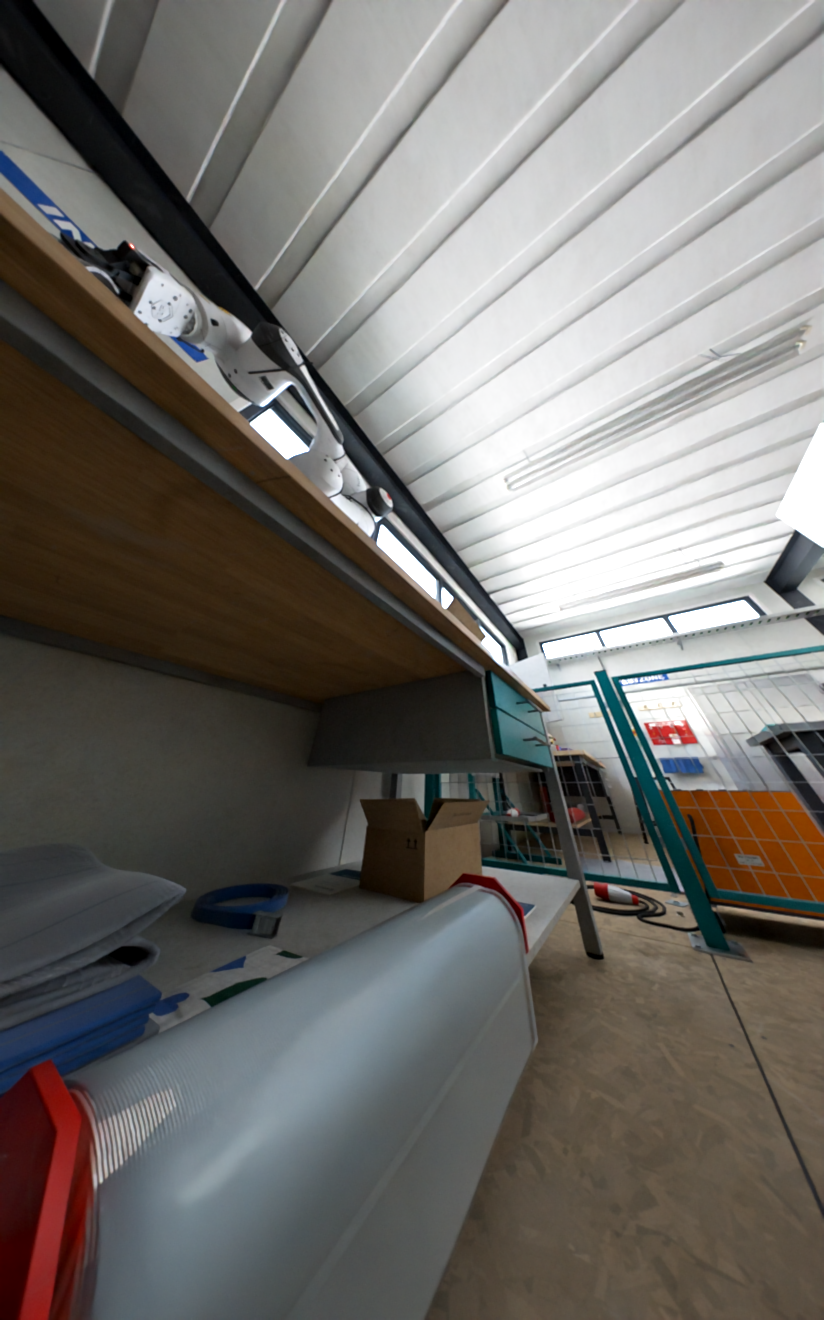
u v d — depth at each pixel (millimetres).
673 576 3068
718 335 1729
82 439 280
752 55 1083
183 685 827
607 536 3113
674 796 1099
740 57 1076
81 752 630
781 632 3336
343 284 1571
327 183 1309
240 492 295
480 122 1186
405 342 1772
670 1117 385
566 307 1638
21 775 559
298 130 1204
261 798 897
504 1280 255
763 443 2258
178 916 573
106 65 1111
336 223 1404
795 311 1655
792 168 1278
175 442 255
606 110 1162
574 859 874
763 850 926
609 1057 471
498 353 1811
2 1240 104
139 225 1266
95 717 665
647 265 1517
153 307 487
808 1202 306
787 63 1084
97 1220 111
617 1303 244
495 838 2087
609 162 1258
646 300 1609
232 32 1050
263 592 496
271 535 384
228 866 774
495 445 2294
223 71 1107
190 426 269
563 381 1950
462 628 614
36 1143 118
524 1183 318
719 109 1169
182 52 1079
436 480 2559
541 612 4425
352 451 2114
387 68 1099
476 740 675
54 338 205
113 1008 261
